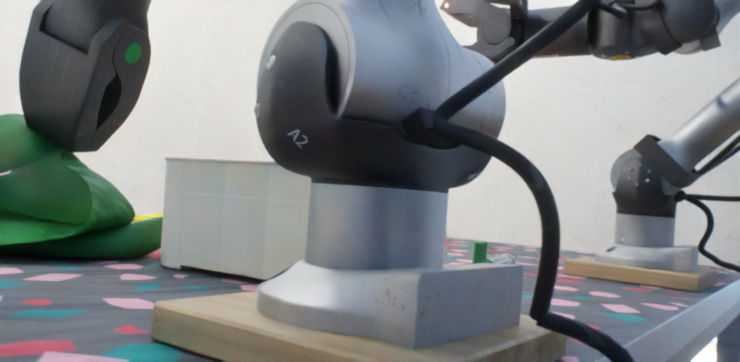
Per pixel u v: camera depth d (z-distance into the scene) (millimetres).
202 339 259
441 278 238
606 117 1222
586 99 1247
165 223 527
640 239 721
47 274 446
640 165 699
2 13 1111
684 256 686
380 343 232
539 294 240
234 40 1547
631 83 1198
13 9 1125
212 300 294
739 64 1093
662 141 730
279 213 460
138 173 1348
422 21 276
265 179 469
